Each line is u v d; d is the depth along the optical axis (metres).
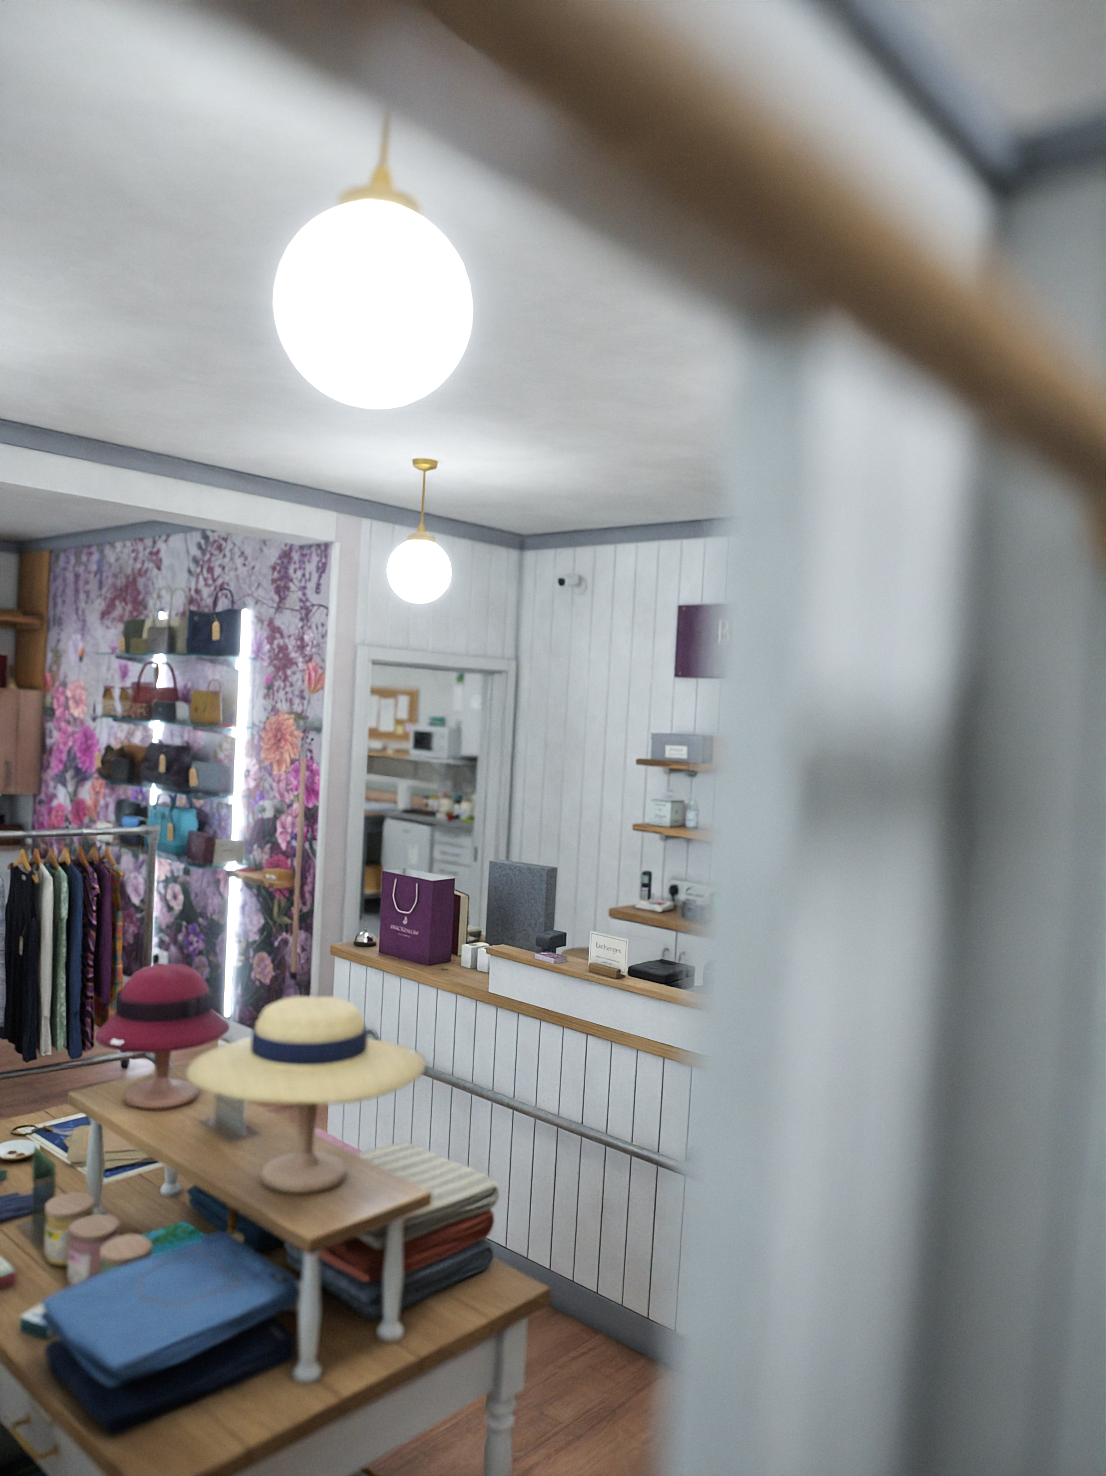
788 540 0.418
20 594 7.541
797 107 0.186
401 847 8.958
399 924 3.909
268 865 5.517
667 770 5.213
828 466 0.420
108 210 2.167
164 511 4.551
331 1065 1.756
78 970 4.563
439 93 0.151
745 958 0.427
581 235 0.360
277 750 5.484
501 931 4.053
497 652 6.072
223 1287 1.693
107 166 1.979
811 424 0.413
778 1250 0.425
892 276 0.222
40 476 4.140
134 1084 2.205
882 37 0.417
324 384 1.427
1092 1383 0.493
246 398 3.543
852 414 0.435
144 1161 2.405
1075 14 1.401
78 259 2.429
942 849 0.530
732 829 0.432
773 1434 0.432
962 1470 0.531
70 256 2.413
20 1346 1.697
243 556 5.723
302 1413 1.584
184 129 1.835
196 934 5.957
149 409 3.740
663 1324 3.053
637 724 5.619
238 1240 1.843
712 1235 0.434
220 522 4.778
